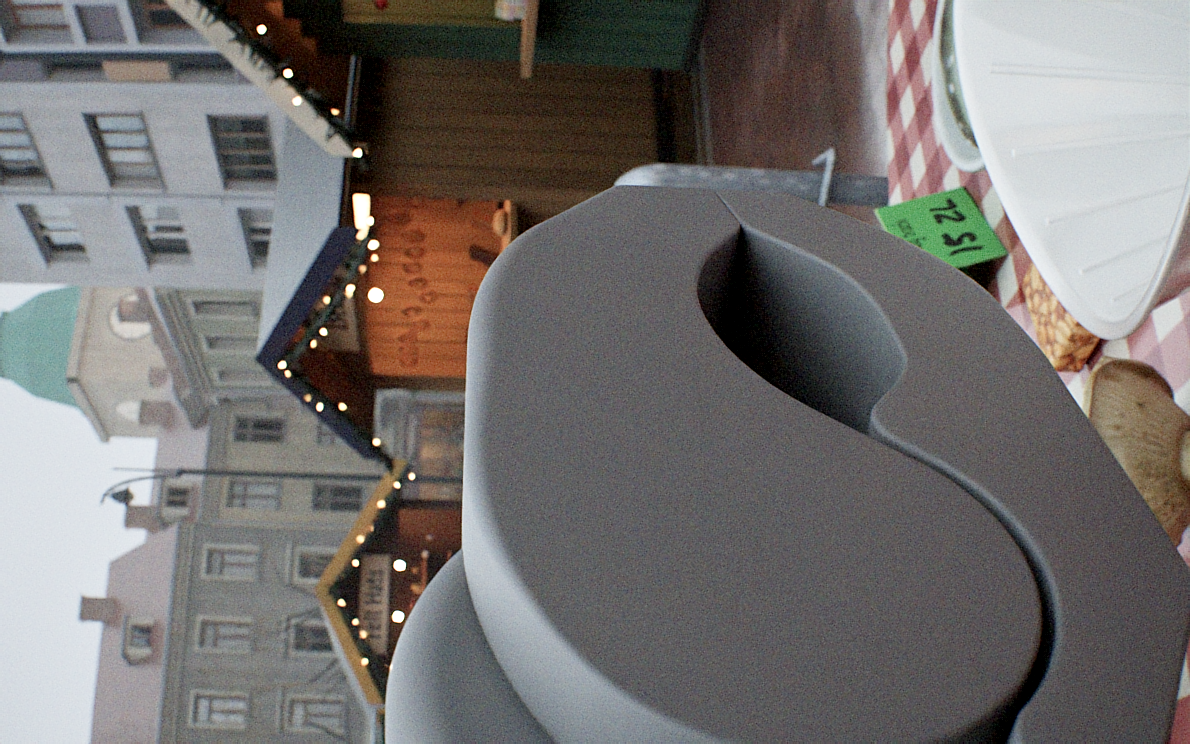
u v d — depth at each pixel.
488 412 0.121
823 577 0.104
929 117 0.603
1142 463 0.331
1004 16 0.298
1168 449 0.333
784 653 0.097
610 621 0.098
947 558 0.107
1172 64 0.284
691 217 0.174
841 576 0.105
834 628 0.099
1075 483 0.118
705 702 0.092
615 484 0.113
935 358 0.136
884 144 4.007
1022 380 0.133
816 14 4.835
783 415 0.124
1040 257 0.285
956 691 0.094
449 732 0.103
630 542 0.107
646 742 0.092
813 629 0.099
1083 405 0.337
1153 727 0.091
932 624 0.100
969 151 0.504
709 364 0.131
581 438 0.119
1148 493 0.332
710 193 0.190
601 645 0.096
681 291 0.145
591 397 0.124
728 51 6.541
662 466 0.116
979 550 0.109
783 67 5.357
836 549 0.108
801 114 5.047
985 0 0.298
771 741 0.089
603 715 0.094
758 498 0.113
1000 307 0.148
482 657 0.110
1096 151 0.291
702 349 0.134
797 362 0.167
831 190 1.505
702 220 0.173
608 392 0.125
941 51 0.529
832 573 0.105
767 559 0.106
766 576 0.104
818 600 0.102
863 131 4.229
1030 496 0.116
